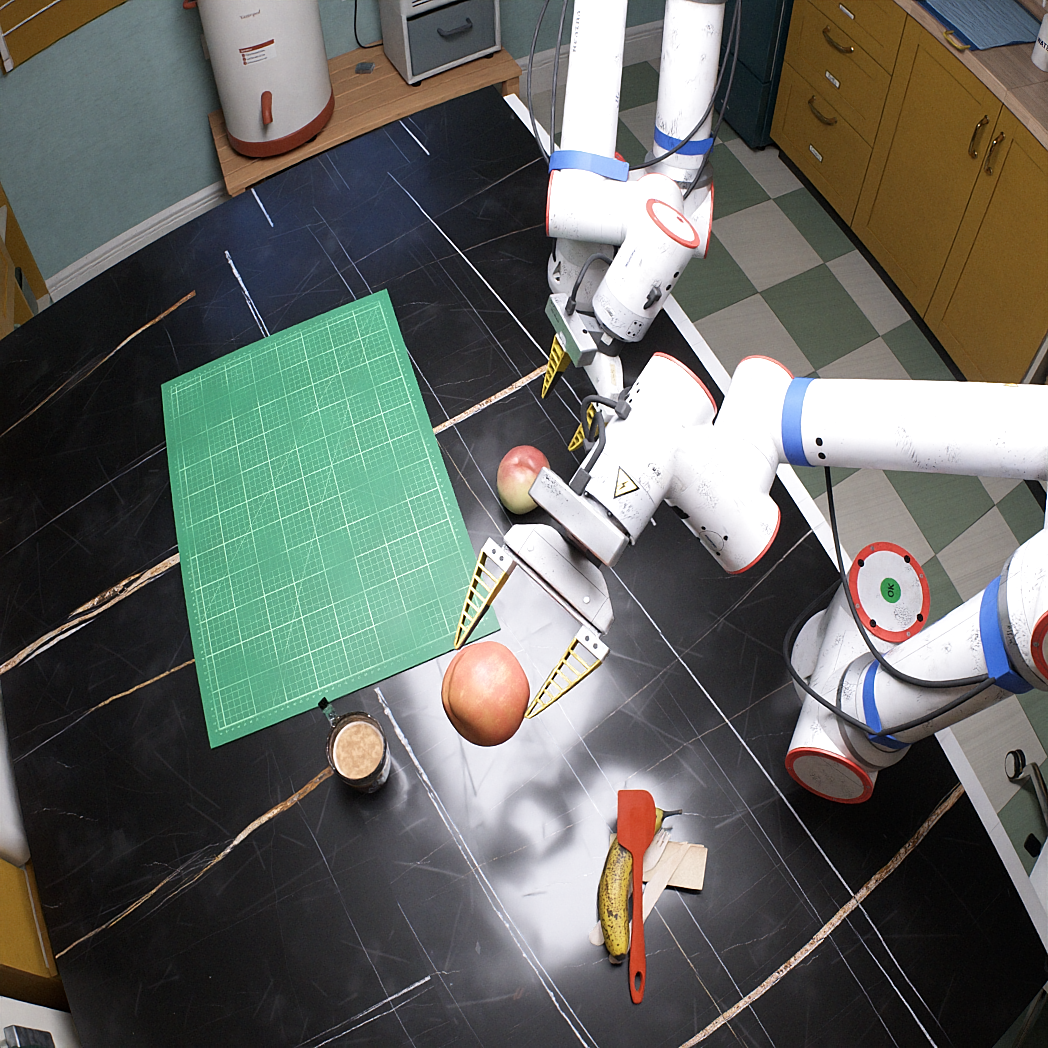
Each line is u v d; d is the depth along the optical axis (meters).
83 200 2.252
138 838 0.983
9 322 1.826
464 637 0.755
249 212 1.539
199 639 1.120
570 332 0.986
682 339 1.371
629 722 1.074
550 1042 0.883
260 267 1.463
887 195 2.251
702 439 0.752
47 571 1.169
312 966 0.920
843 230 2.606
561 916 0.958
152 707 1.073
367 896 0.966
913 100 1.978
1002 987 0.870
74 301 1.450
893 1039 0.857
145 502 1.229
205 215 1.544
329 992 0.906
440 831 1.008
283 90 1.994
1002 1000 0.861
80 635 1.120
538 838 1.004
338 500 1.226
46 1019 0.925
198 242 1.506
